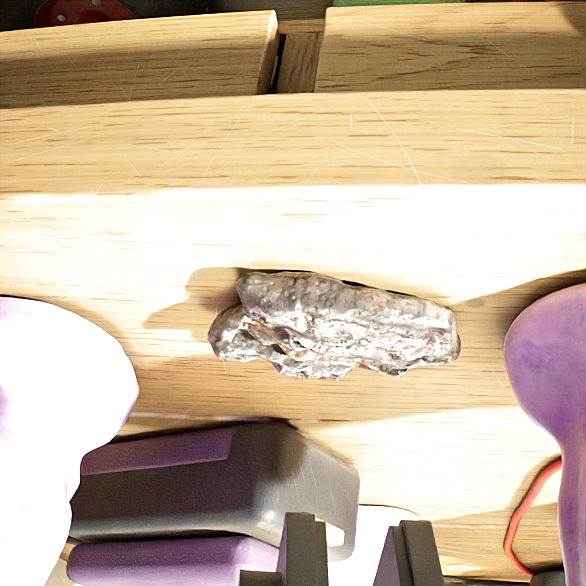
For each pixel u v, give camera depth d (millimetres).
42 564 248
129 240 235
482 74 314
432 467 371
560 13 333
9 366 258
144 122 235
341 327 234
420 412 318
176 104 238
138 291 259
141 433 369
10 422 256
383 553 149
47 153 233
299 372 255
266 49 344
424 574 132
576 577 199
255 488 315
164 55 350
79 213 226
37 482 253
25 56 367
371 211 212
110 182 221
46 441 262
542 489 386
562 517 215
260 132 225
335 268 237
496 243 219
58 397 267
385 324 233
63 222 230
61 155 232
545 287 235
